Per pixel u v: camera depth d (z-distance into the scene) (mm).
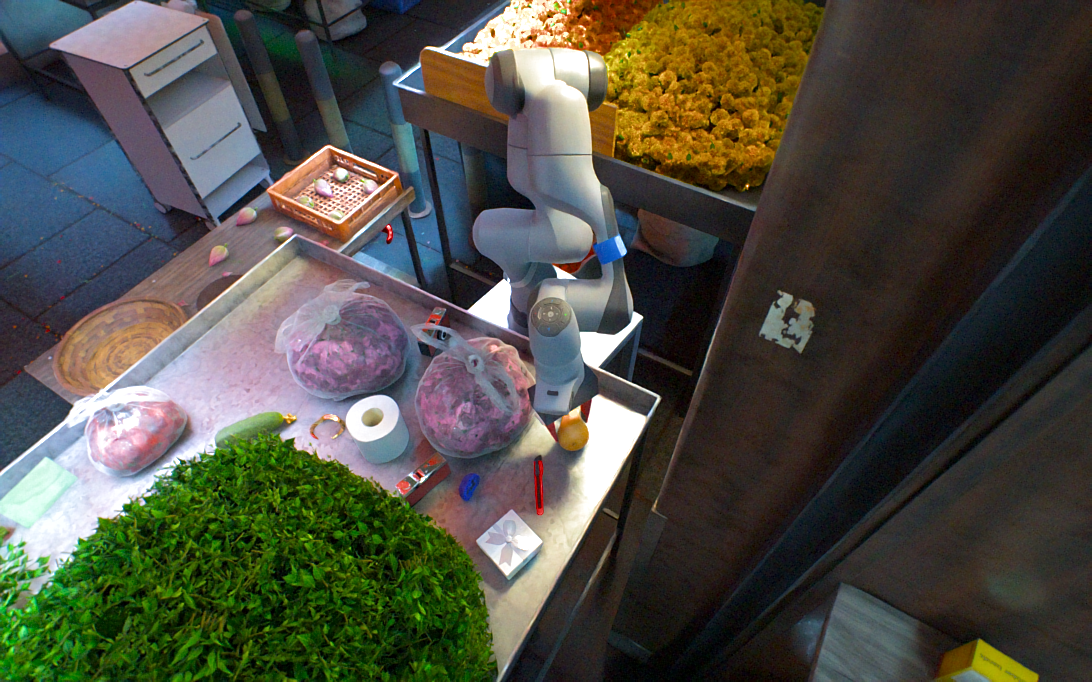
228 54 2839
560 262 1289
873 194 474
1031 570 672
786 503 837
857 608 869
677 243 2800
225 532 990
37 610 940
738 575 1076
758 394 710
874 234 496
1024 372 466
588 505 1215
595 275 2609
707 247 2837
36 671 805
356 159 2141
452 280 2595
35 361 1714
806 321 596
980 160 418
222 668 790
